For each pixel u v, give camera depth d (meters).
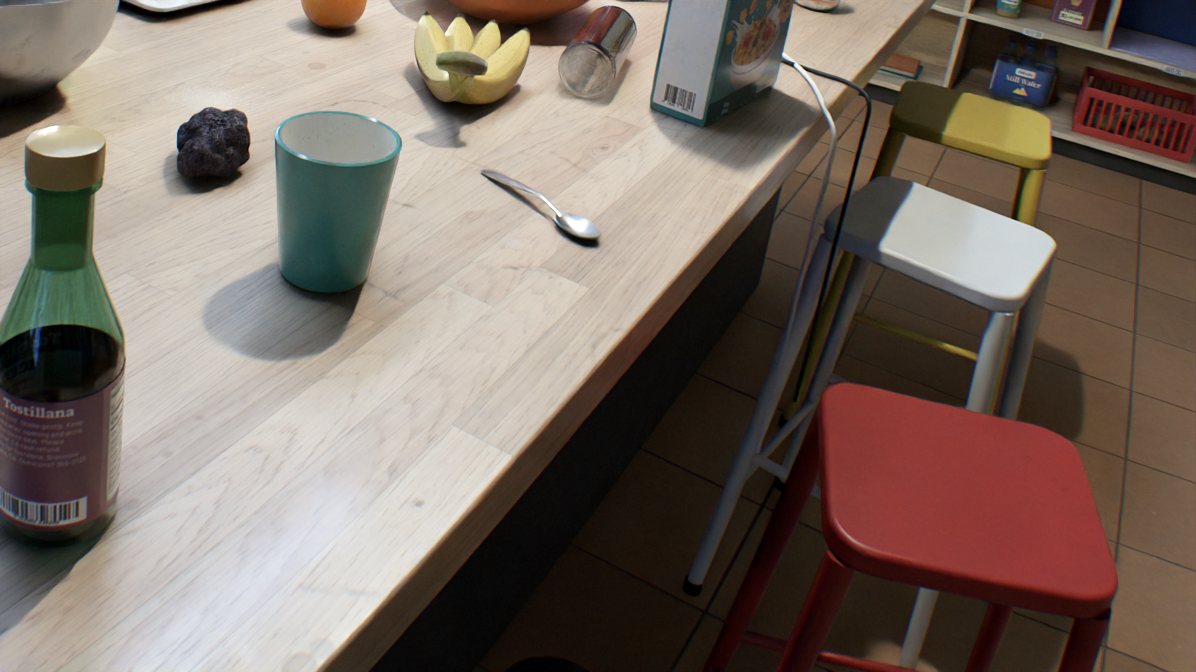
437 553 0.574
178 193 0.882
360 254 0.771
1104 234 3.230
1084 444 2.237
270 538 0.562
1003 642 1.700
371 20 1.340
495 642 1.624
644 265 0.870
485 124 1.088
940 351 2.529
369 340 0.730
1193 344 2.663
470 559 1.430
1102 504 2.051
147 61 1.129
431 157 1.001
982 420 1.176
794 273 2.788
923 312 2.686
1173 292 2.921
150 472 0.594
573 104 1.168
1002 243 1.591
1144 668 1.652
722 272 2.309
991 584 0.948
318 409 0.660
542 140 1.069
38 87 0.984
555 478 1.660
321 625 0.515
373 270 0.811
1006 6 3.837
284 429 0.640
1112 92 3.992
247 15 1.300
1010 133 2.025
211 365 0.686
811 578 1.816
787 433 1.848
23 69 0.941
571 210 0.940
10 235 0.794
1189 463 2.189
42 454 0.513
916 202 1.688
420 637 1.351
